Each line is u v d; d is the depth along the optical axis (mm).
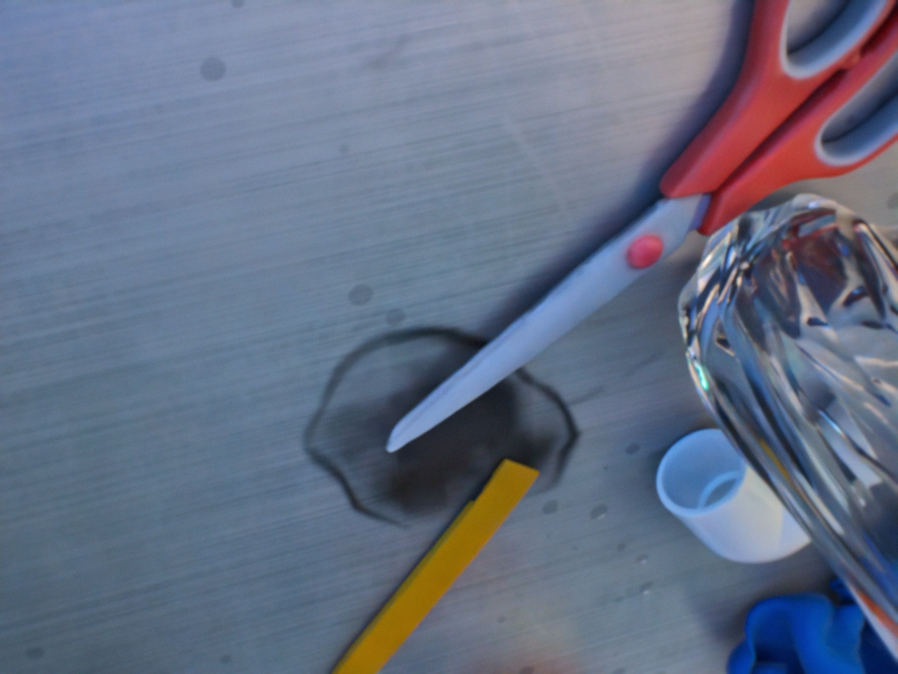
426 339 367
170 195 315
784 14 326
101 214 312
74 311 326
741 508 407
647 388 408
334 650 437
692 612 489
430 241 347
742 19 336
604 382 400
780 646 507
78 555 375
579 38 324
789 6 325
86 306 326
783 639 503
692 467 433
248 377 356
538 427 403
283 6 295
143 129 302
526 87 328
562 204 354
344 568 414
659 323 392
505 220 351
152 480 367
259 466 376
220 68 299
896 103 363
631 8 324
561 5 317
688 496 434
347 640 436
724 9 332
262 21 295
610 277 363
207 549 390
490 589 443
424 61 314
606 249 359
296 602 417
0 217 304
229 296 338
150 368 343
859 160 364
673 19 329
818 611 487
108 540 375
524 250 359
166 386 349
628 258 360
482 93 325
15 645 389
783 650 510
